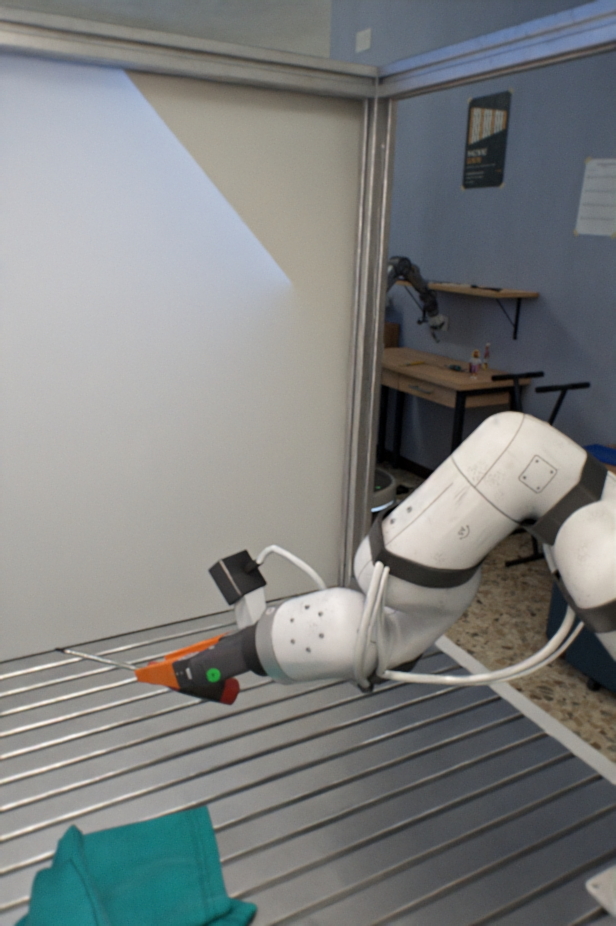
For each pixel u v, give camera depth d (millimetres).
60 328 972
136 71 927
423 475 4320
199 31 5575
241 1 4804
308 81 997
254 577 717
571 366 3289
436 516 580
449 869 742
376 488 3413
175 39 901
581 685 2370
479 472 565
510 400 3644
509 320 3584
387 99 1069
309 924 678
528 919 690
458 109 3711
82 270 964
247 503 1189
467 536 575
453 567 589
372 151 1075
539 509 570
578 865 752
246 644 692
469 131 3661
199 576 1185
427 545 583
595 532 507
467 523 572
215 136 997
